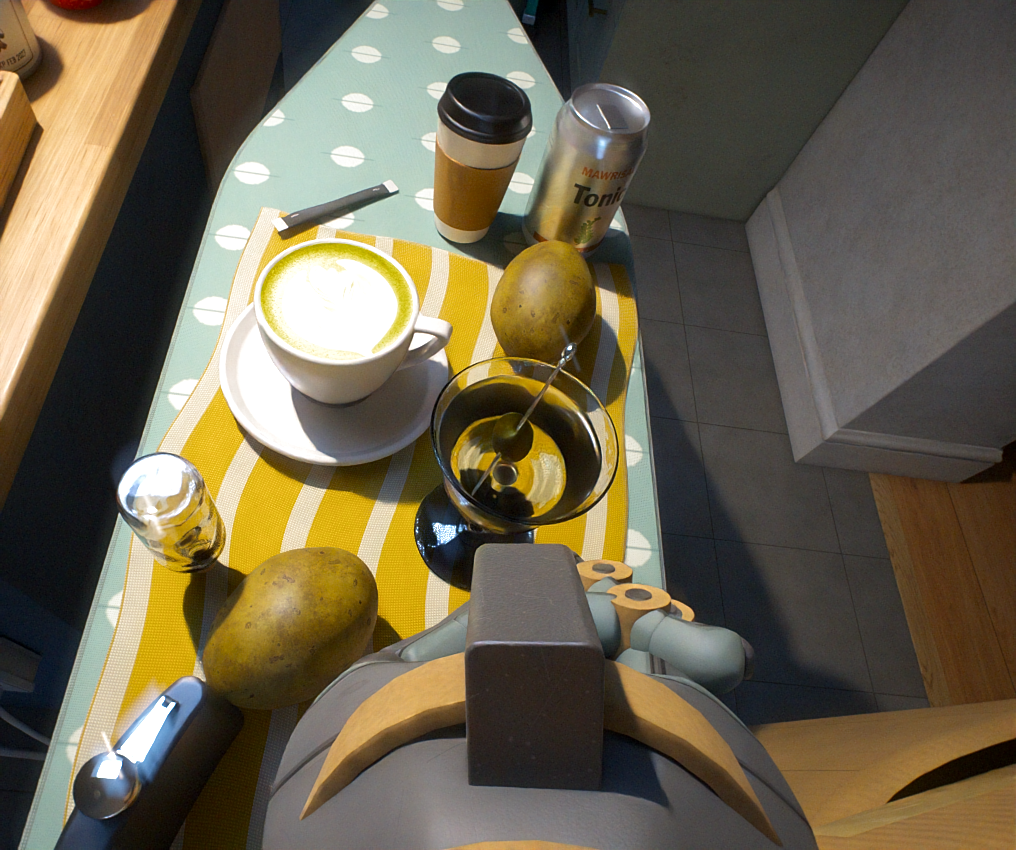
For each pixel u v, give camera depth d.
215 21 0.680
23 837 0.318
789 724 0.658
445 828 0.067
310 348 0.363
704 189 1.824
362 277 0.391
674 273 1.782
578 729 0.068
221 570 0.383
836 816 0.327
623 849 0.064
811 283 1.596
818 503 1.509
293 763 0.098
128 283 0.538
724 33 1.465
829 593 1.411
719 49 1.495
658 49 1.504
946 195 1.233
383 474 0.423
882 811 0.293
